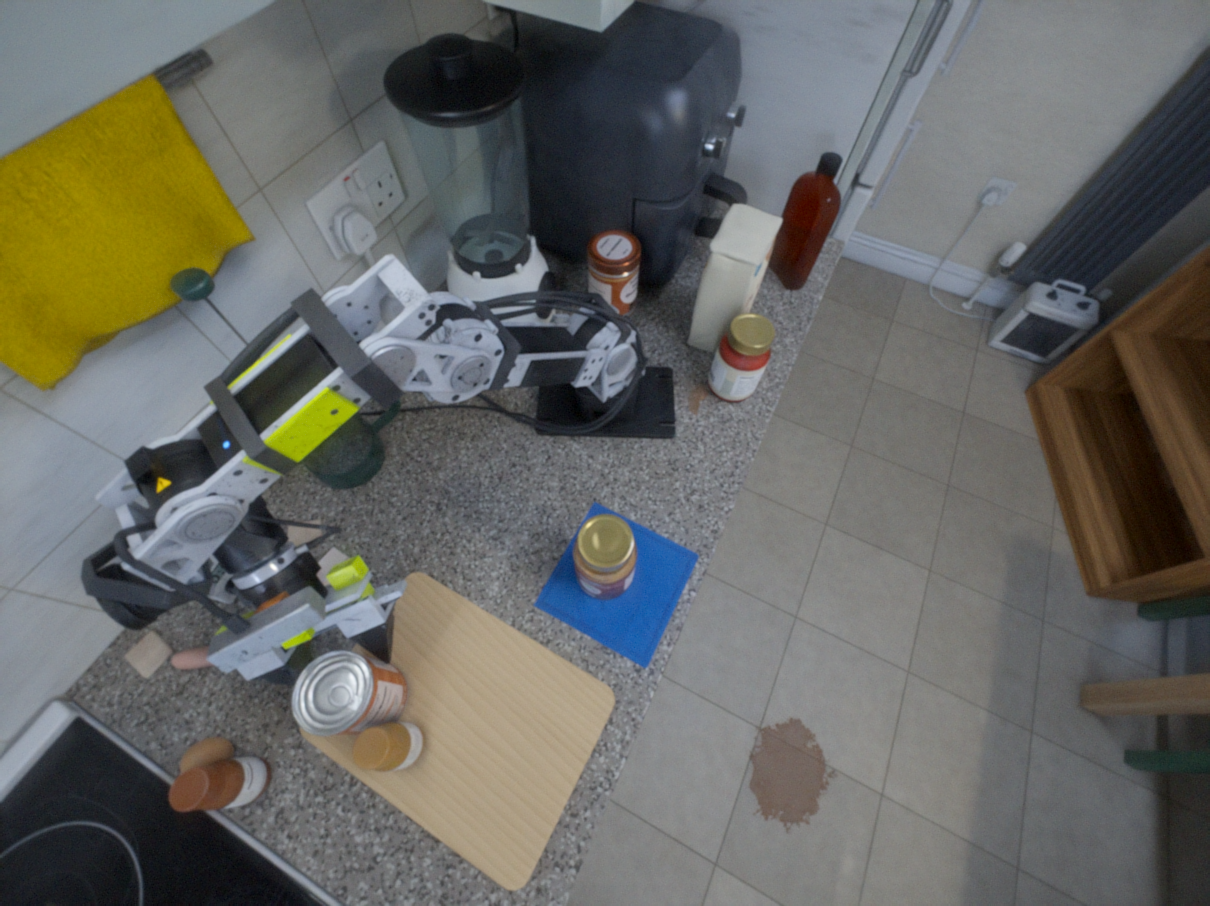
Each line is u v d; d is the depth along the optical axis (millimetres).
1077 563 1598
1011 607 1537
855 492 1711
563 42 693
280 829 535
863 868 1241
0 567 485
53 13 168
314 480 724
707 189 814
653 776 1327
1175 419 1440
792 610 1528
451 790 537
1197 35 1333
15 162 356
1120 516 1607
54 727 568
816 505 1688
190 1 198
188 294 439
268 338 410
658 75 655
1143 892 1224
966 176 1812
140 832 533
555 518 700
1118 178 1572
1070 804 1305
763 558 1602
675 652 1469
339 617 498
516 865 509
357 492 716
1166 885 1230
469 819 526
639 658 616
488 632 612
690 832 1272
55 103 176
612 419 756
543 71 680
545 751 555
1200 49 1349
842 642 1486
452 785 540
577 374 603
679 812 1291
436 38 517
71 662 586
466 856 512
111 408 515
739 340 685
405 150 713
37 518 496
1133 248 1699
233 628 429
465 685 585
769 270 929
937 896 1217
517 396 795
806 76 791
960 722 1391
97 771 558
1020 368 1962
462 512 704
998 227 1891
